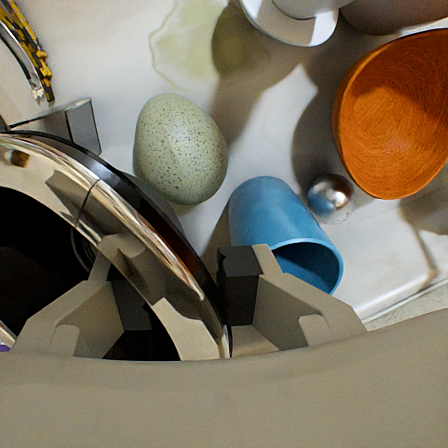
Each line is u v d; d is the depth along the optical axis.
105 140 0.206
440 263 0.202
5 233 0.090
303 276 0.213
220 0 0.155
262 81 0.193
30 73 0.166
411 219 0.257
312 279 0.204
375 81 0.183
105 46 0.164
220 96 0.197
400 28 0.134
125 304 0.069
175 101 0.162
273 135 0.217
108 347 0.066
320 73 0.190
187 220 0.254
